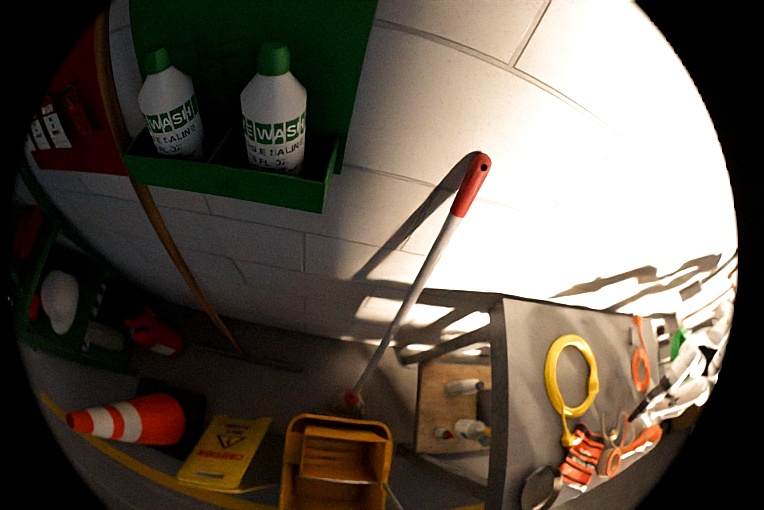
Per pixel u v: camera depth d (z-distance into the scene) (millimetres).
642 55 143
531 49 199
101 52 154
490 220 454
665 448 1373
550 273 598
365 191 426
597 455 500
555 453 519
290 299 942
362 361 1420
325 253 618
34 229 442
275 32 211
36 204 500
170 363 1165
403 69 248
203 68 240
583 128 262
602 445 516
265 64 194
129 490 719
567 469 485
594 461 490
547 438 538
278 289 865
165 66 188
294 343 1386
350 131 328
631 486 1160
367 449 960
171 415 883
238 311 1211
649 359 740
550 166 328
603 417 583
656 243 421
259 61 192
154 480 827
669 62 122
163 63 184
